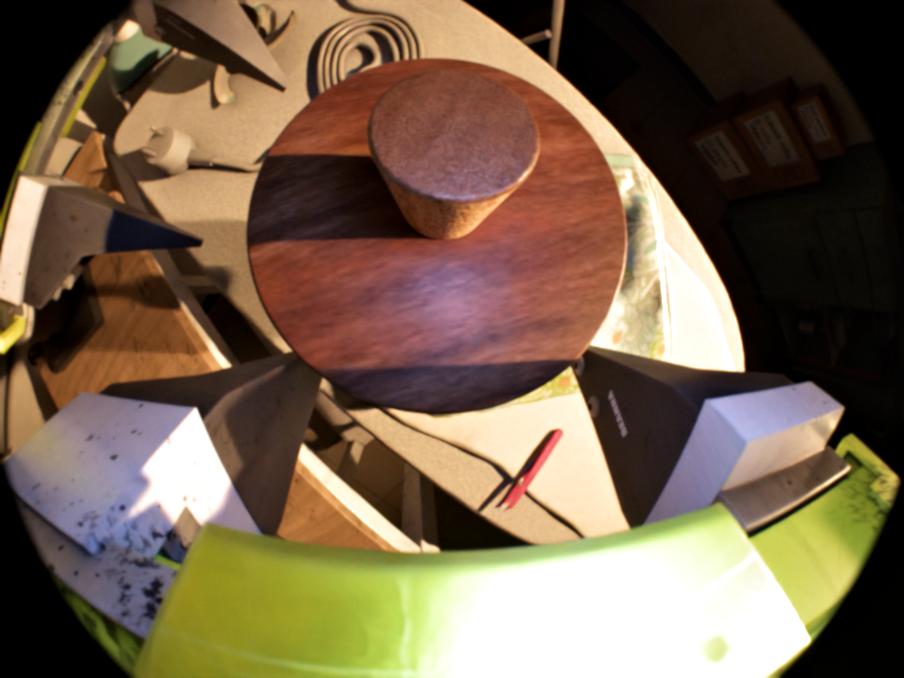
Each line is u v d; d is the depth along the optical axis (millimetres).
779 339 1365
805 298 925
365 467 1189
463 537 1284
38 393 347
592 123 243
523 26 987
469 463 276
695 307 279
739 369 301
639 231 213
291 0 190
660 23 887
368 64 216
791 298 1012
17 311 131
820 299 840
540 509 293
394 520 1237
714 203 1192
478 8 954
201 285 731
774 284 1070
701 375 57
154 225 74
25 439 321
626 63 1045
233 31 59
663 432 53
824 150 560
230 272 231
